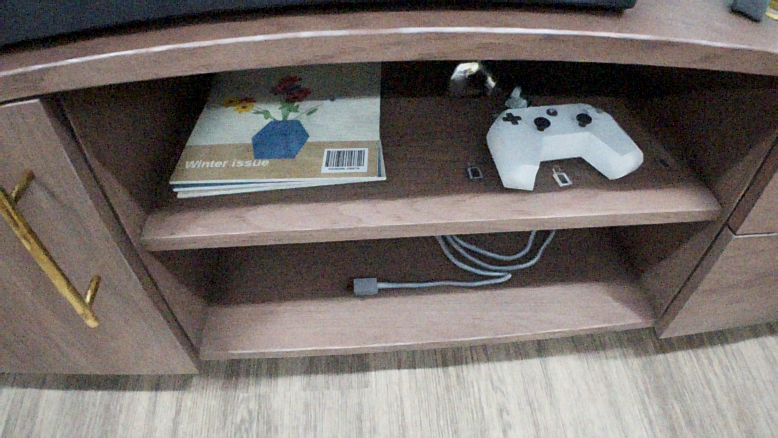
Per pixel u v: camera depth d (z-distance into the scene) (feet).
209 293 2.026
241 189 1.512
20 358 1.688
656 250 1.958
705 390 2.245
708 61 0.971
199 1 0.870
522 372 2.340
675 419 2.150
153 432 2.080
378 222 1.440
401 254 2.197
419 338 1.915
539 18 0.947
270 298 2.027
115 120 1.244
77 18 0.850
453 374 2.333
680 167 1.649
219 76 1.955
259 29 0.893
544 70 2.069
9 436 1.987
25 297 1.394
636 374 2.320
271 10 0.956
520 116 1.592
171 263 1.629
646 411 2.185
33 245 1.028
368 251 2.206
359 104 1.773
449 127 1.759
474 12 0.953
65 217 1.156
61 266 1.297
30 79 0.857
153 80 1.500
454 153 1.659
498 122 1.565
